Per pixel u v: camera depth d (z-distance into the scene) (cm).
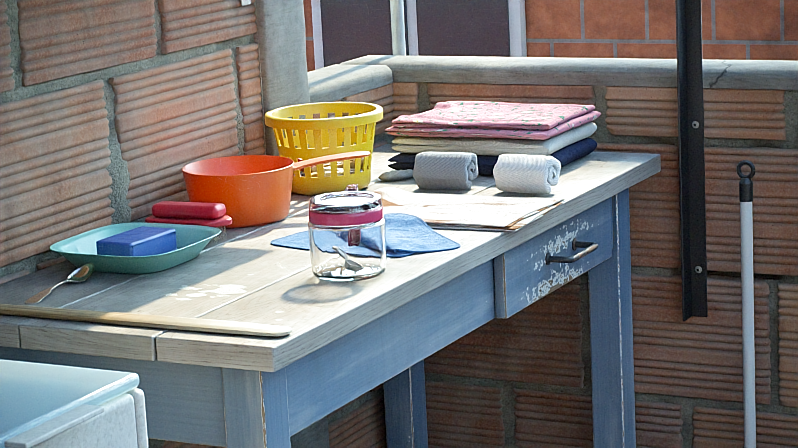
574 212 294.6
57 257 269.3
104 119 276.7
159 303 242.5
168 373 233.3
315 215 247.7
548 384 349.7
